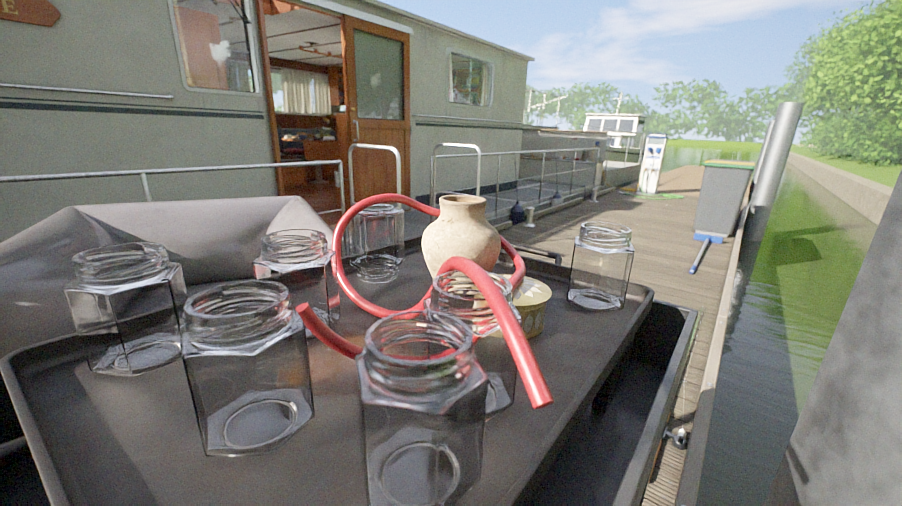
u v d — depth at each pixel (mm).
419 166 4818
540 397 204
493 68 5610
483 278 259
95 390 309
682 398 1560
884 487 362
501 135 6186
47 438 260
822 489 415
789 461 479
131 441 262
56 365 338
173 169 1942
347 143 3982
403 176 4587
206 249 1256
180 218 1254
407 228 3970
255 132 3161
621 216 4971
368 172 4152
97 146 2422
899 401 350
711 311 2351
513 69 6028
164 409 292
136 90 2510
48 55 2175
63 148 2305
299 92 7088
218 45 2850
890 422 356
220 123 2942
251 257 1331
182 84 2698
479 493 235
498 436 279
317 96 7360
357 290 515
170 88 2650
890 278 365
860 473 380
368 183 4186
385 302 483
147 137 2610
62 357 343
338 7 3431
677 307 527
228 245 1288
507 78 5951
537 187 7227
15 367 316
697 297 2548
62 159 2312
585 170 7528
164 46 2573
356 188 4060
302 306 293
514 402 315
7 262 768
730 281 2630
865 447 376
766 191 5612
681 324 528
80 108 2324
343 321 433
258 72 3072
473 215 473
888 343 357
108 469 241
